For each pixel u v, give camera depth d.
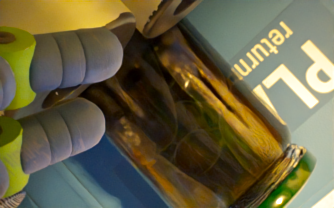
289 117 0.395
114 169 0.422
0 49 0.117
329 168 0.393
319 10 0.385
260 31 0.393
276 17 0.390
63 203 0.432
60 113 0.133
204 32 0.400
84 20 0.186
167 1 0.234
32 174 0.435
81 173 0.427
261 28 0.393
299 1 0.386
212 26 0.399
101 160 0.424
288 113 0.395
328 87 0.388
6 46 0.119
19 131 0.125
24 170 0.128
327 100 0.389
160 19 0.247
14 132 0.125
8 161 0.123
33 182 0.435
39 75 0.124
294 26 0.388
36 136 0.127
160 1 0.235
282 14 0.389
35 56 0.123
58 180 0.431
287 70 0.392
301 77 0.391
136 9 0.246
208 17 0.399
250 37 0.395
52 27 0.182
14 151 0.123
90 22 0.187
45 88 0.128
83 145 0.135
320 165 0.394
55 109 0.134
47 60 0.124
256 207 0.286
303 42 0.388
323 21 0.385
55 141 0.129
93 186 0.427
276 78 0.394
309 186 0.397
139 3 0.242
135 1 0.243
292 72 0.391
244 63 0.397
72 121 0.132
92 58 0.130
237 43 0.397
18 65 0.119
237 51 0.397
